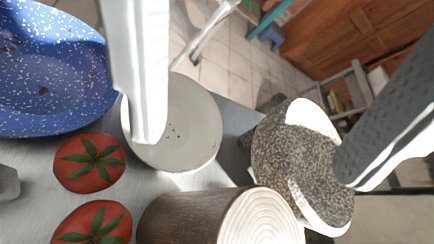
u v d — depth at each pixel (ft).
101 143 0.549
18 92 0.575
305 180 1.038
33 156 0.551
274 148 0.692
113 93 0.679
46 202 0.535
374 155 0.234
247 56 7.045
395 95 0.221
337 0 7.044
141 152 0.700
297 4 8.293
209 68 5.500
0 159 0.511
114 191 0.641
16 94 0.571
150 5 0.173
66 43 0.672
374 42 7.789
